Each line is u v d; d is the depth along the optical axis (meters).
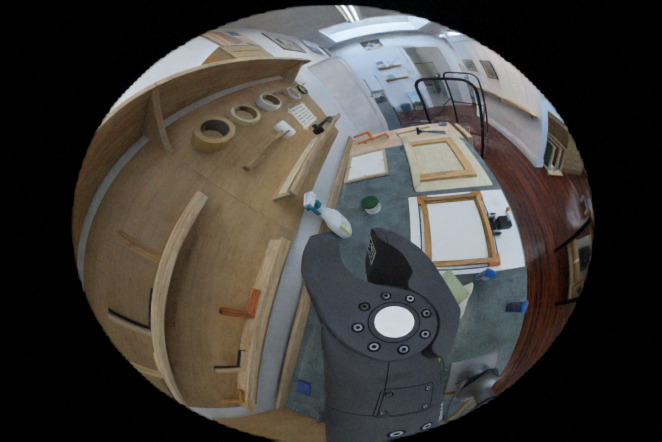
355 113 1.232
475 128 1.530
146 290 0.149
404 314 0.057
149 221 0.188
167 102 0.108
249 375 0.208
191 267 0.268
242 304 0.360
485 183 0.445
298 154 0.629
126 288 0.099
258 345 0.282
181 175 0.254
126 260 0.122
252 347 0.266
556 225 0.419
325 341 0.057
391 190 0.680
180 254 0.250
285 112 0.557
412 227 0.534
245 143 0.410
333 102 1.053
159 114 0.100
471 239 0.395
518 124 0.630
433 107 2.455
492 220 0.370
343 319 0.058
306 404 0.233
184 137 0.236
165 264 0.176
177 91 0.100
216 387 0.127
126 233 0.131
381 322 0.055
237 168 0.395
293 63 0.379
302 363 0.406
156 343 0.078
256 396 0.202
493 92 0.617
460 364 0.174
